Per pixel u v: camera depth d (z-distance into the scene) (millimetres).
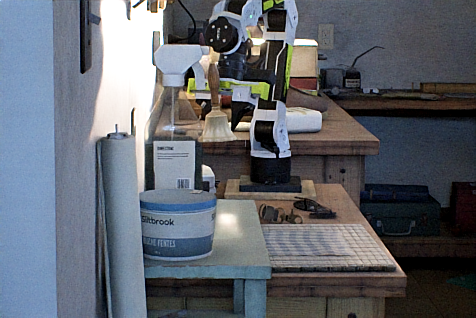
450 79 5423
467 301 4578
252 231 1609
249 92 2353
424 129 5455
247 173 2853
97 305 1351
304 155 2851
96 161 1330
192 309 1932
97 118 1341
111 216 1332
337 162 2856
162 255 1433
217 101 2365
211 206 1444
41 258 952
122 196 1326
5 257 951
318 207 2374
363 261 1942
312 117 2932
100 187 1333
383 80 5413
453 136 5465
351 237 2127
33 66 928
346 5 5354
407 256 5013
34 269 953
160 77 3588
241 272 1415
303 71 3467
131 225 1334
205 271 1414
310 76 3469
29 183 942
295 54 3460
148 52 2711
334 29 5369
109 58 1518
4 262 951
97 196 1346
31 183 942
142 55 2419
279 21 2618
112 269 1345
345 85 5232
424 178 5491
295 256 1973
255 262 1428
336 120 3224
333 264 1919
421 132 5457
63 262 1006
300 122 2919
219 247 1508
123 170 1322
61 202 989
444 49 5400
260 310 1430
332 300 1938
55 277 955
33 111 933
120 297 1345
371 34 5378
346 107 4842
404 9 5365
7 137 936
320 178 2861
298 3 5345
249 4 2380
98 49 1349
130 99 1996
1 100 931
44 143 937
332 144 2808
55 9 940
